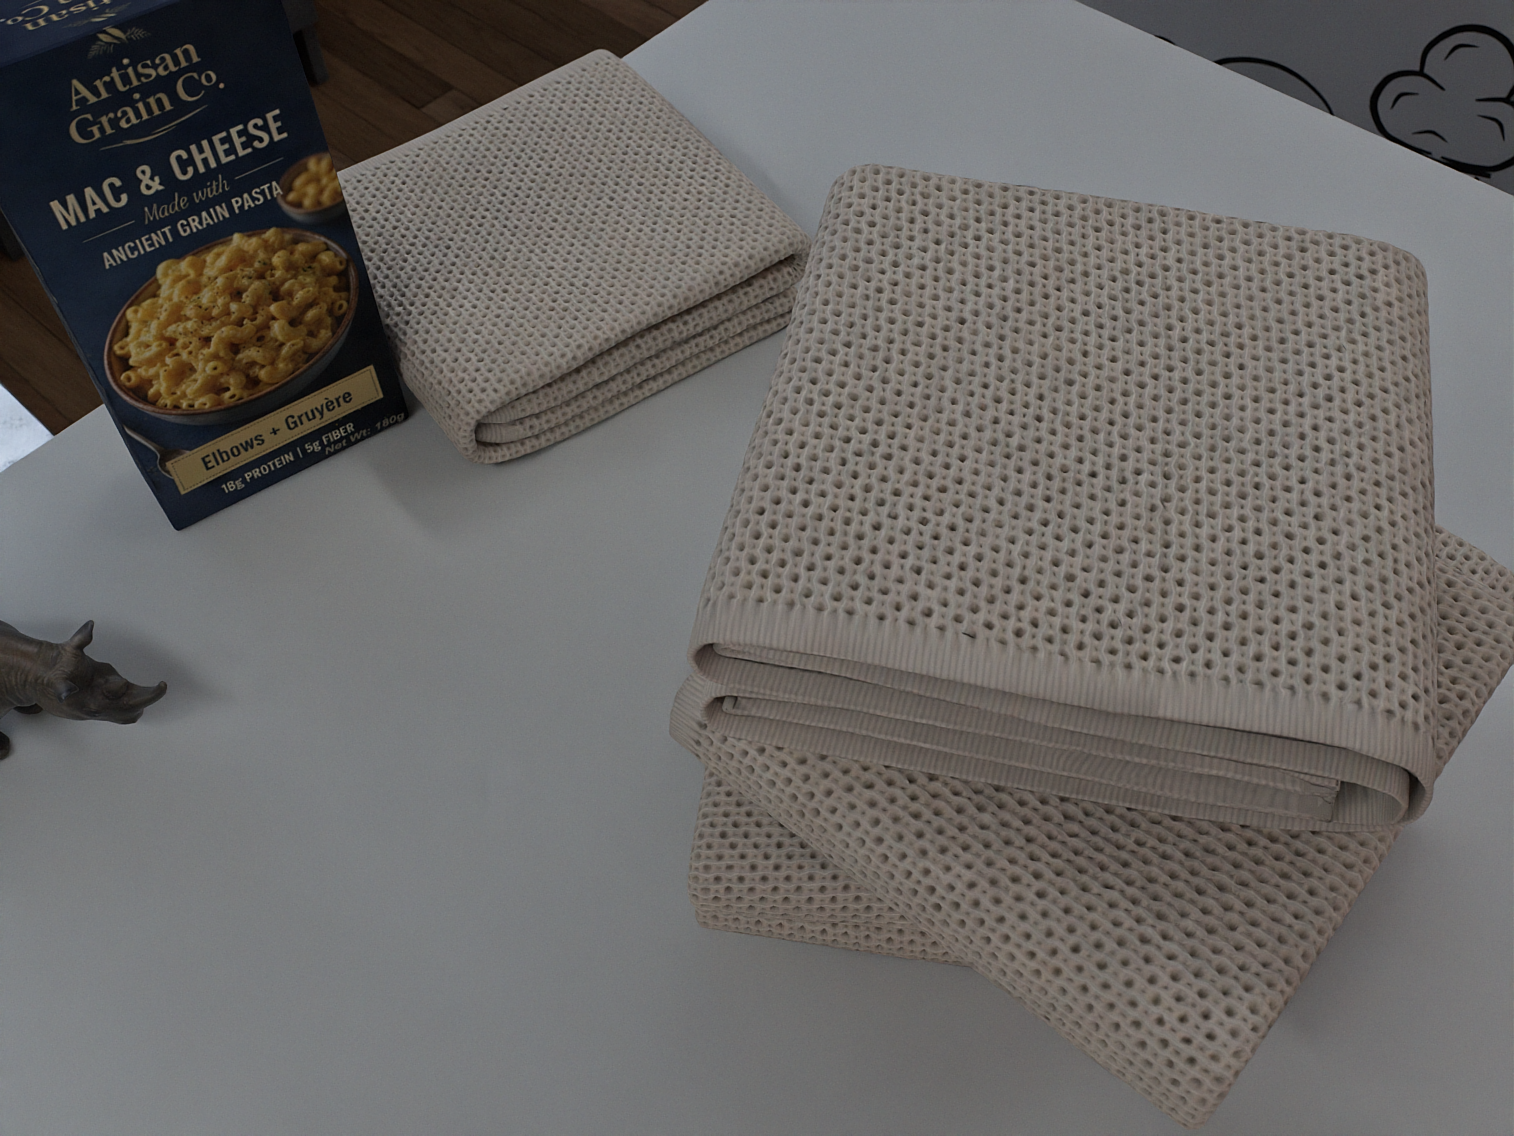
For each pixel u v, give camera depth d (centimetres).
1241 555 36.8
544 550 60.8
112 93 48.0
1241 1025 35.1
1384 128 104.9
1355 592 36.2
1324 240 42.6
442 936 51.3
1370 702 34.7
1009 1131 47.1
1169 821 37.9
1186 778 37.0
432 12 205.7
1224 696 34.9
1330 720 34.5
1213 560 36.9
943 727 37.9
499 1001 49.9
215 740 56.0
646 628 58.5
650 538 61.0
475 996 50.0
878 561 36.8
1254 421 39.3
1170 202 72.0
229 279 55.0
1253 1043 35.1
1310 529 37.2
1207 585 36.5
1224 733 35.2
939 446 38.7
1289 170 73.1
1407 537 37.3
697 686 41.0
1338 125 75.0
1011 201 43.6
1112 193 72.5
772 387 40.3
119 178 50.0
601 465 63.3
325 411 61.9
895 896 38.8
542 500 62.3
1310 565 36.6
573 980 50.3
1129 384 39.9
